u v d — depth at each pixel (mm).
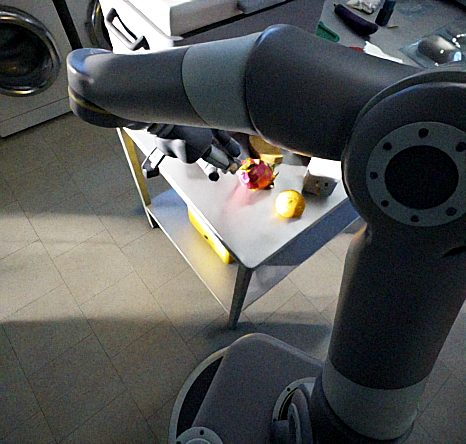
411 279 202
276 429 464
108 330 1437
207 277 1376
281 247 718
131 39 658
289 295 1599
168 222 1491
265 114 221
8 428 1229
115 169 1883
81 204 1745
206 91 251
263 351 557
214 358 1178
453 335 1574
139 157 1944
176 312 1506
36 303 1465
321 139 205
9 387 1294
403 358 242
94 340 1411
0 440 1209
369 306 234
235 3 566
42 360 1353
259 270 1414
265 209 761
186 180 782
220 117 261
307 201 784
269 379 536
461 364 1508
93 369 1354
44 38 1636
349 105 187
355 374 276
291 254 1468
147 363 1385
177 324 1479
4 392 1285
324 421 333
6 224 1646
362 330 249
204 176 793
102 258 1603
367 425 296
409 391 267
